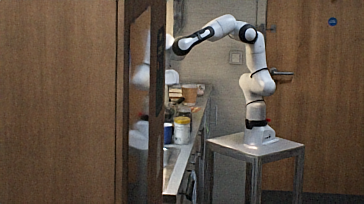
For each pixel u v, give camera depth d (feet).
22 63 8.529
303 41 21.407
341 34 21.293
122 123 8.552
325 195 22.060
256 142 18.538
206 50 21.661
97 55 8.447
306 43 21.409
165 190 14.377
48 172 8.709
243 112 21.862
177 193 14.381
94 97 8.526
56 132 8.626
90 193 8.710
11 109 8.625
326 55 21.419
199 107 19.652
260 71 18.246
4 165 8.738
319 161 21.918
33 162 8.704
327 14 21.235
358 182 21.926
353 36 21.275
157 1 10.663
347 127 21.697
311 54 21.447
